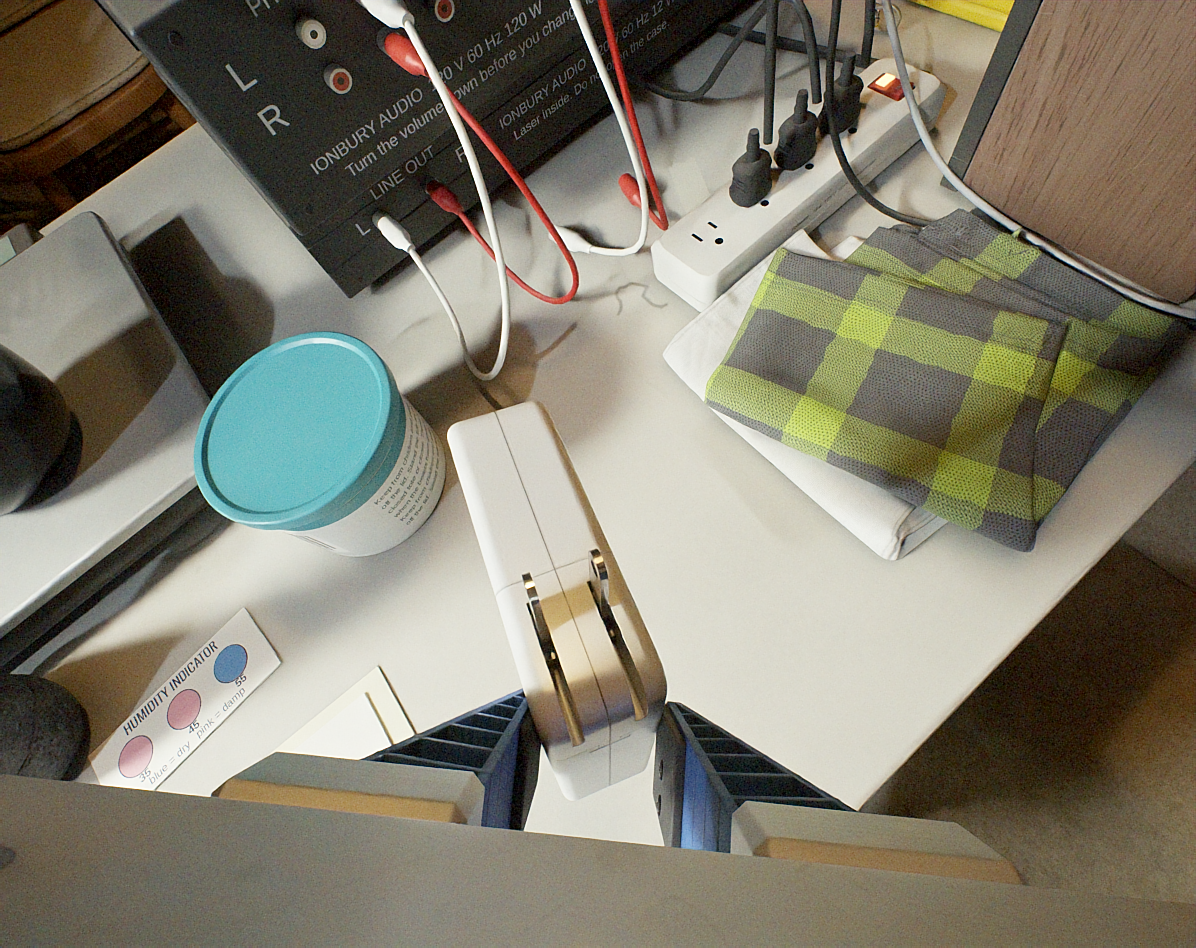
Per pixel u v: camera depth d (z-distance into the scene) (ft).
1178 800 2.626
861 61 1.100
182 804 0.165
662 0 1.405
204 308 1.546
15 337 1.409
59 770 1.053
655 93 1.408
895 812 2.804
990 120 1.089
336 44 0.940
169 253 1.667
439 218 1.407
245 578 1.196
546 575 0.400
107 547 1.121
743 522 1.047
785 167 1.206
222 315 1.522
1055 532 0.944
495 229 0.966
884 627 0.936
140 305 1.368
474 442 0.469
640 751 0.471
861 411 1.017
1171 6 0.806
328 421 0.980
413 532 1.155
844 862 0.185
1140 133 0.926
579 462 1.156
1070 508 0.954
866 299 1.113
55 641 1.223
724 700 0.938
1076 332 1.033
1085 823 2.655
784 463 1.038
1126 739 2.747
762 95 1.465
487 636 1.053
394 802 0.193
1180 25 0.811
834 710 0.903
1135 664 2.855
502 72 1.145
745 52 1.541
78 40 4.269
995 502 0.903
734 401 1.069
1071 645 2.937
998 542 0.922
